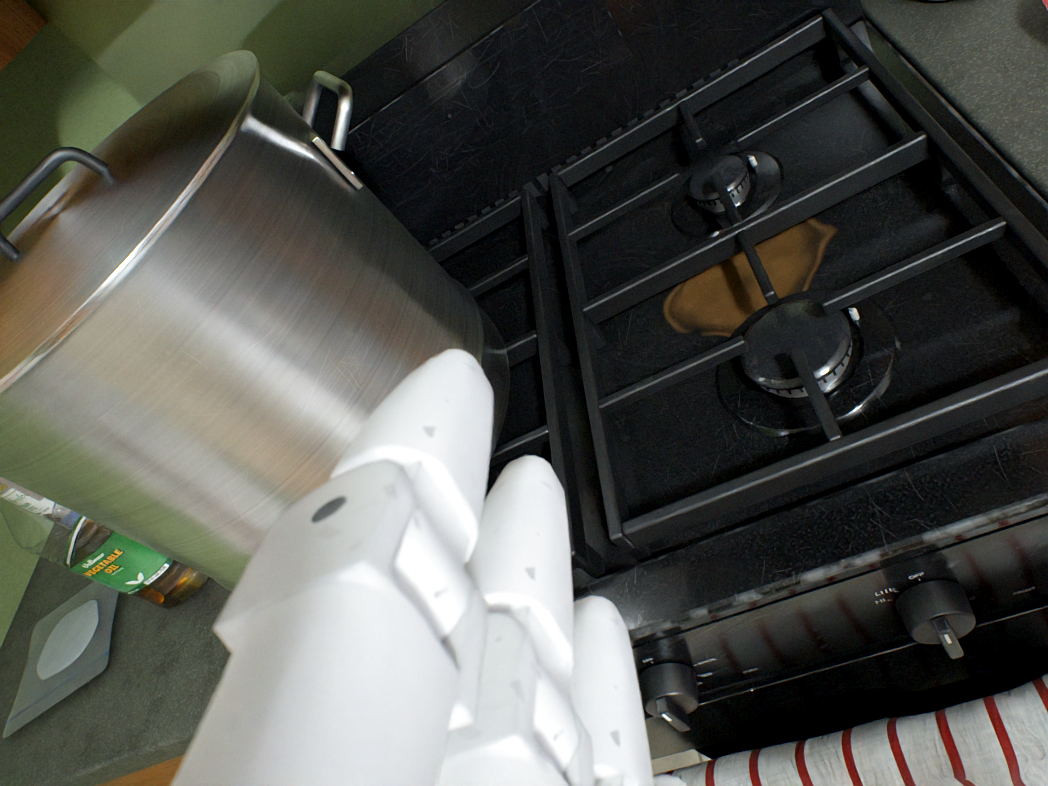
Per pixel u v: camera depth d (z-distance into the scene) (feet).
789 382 1.823
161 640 2.750
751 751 1.914
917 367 1.752
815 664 1.826
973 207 1.919
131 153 1.729
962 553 1.505
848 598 1.610
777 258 2.188
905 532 1.495
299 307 1.614
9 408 1.421
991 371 1.650
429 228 3.014
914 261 1.719
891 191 2.099
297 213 1.625
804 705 1.979
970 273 1.816
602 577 1.830
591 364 2.126
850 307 1.931
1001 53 2.127
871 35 2.437
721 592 1.635
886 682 1.898
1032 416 1.549
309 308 1.632
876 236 2.038
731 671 1.825
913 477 1.549
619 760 0.250
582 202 2.925
